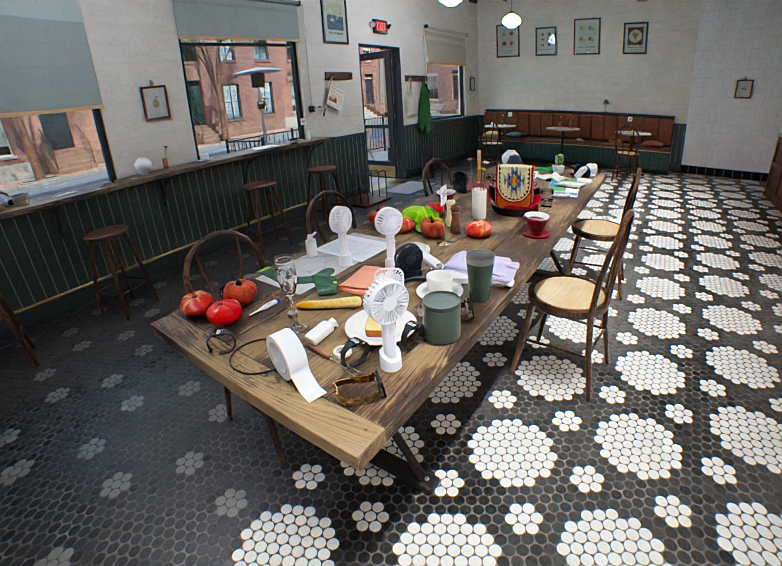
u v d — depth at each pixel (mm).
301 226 4611
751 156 5905
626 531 1187
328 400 868
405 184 6336
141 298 3070
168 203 3522
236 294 1227
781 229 3752
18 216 2528
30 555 1183
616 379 1910
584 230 2659
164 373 2145
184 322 1201
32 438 1665
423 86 6484
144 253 3408
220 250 4029
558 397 1840
